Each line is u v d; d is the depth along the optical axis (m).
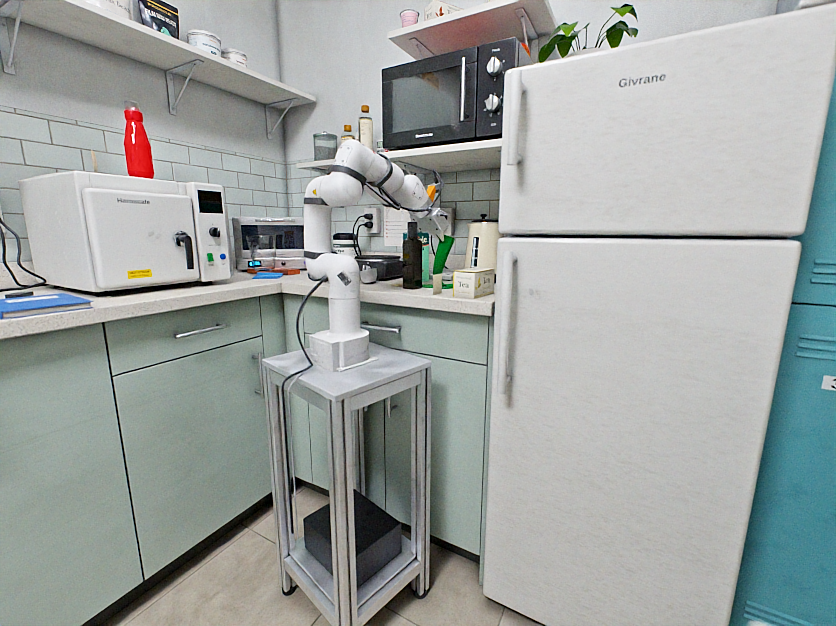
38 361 0.859
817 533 0.877
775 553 0.923
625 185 0.780
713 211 0.718
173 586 1.200
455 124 1.204
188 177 1.661
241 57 1.681
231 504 1.334
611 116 0.772
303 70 1.935
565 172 0.831
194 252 1.207
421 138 1.269
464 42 1.427
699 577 0.833
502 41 1.097
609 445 0.880
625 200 0.784
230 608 1.131
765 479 0.908
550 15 1.248
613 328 0.835
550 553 0.997
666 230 0.759
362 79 1.777
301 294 1.332
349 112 1.842
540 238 0.886
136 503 1.066
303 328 1.412
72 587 0.956
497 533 1.066
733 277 0.719
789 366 0.853
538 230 0.879
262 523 1.460
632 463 0.862
